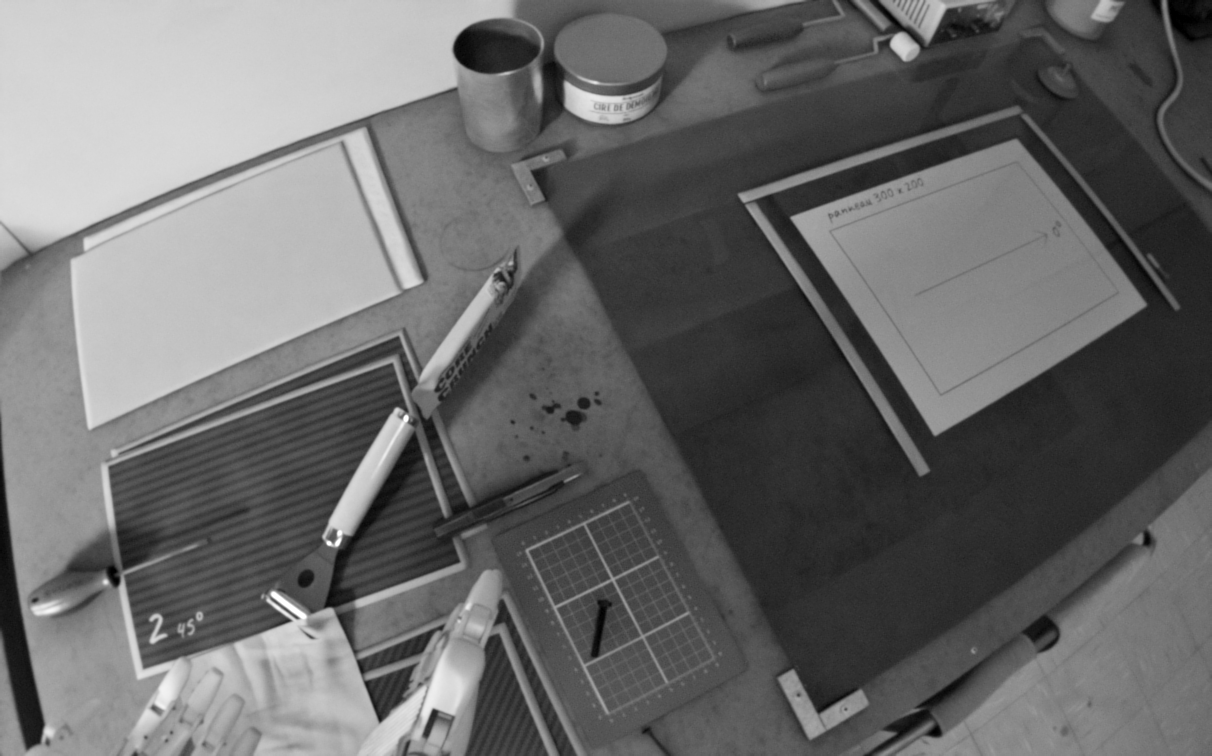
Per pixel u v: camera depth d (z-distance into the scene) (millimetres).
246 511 548
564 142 741
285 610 515
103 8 497
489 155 728
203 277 644
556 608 528
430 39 708
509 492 561
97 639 488
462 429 593
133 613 501
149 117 615
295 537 542
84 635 488
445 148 731
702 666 512
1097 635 1366
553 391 613
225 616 508
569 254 676
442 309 644
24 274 642
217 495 552
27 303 626
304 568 525
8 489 537
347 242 668
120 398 583
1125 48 920
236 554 532
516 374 618
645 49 723
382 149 728
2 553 529
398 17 666
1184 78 907
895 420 605
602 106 725
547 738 485
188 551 529
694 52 818
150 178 676
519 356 626
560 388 614
